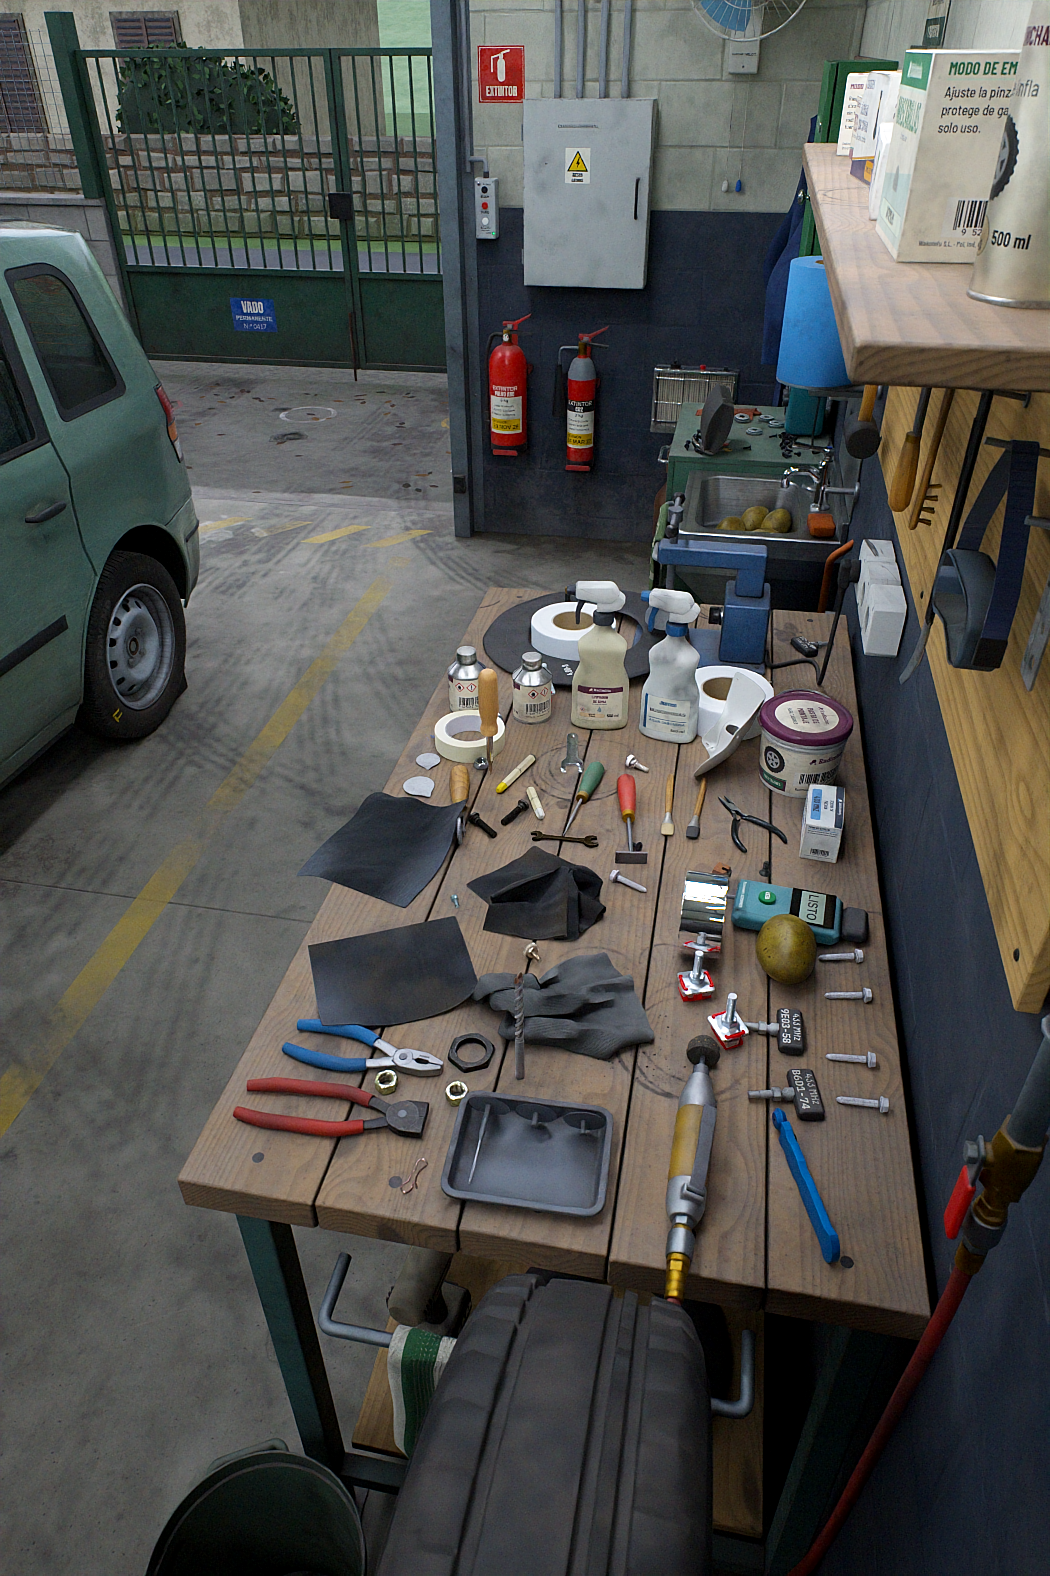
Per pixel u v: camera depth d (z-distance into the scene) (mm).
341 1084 1115
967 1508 827
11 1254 1902
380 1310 1814
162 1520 1557
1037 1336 722
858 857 1442
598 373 4232
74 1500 1579
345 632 3914
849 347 554
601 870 1423
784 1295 947
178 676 3436
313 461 5531
